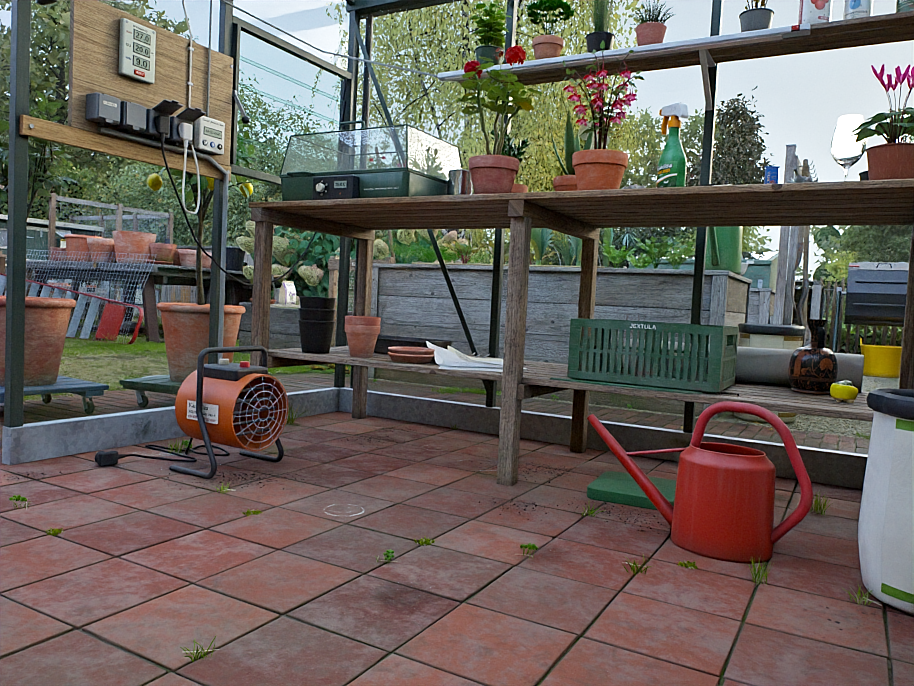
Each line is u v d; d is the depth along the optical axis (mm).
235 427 2082
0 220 12068
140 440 2244
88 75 1998
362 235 2850
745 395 1785
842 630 1141
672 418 3390
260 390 2059
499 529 1566
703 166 2336
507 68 2401
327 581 1231
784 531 1433
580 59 2275
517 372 1936
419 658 982
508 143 2441
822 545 1570
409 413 2920
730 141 28224
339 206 2238
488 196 1946
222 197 2467
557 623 1112
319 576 1251
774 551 1513
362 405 2929
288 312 5292
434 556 1379
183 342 2888
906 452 1200
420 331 4273
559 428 2598
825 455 2172
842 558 1490
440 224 2611
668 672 977
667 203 1852
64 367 4145
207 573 1240
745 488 1424
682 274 3510
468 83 2206
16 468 1870
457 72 2495
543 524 1620
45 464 1928
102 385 2720
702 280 2346
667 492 1849
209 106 2368
